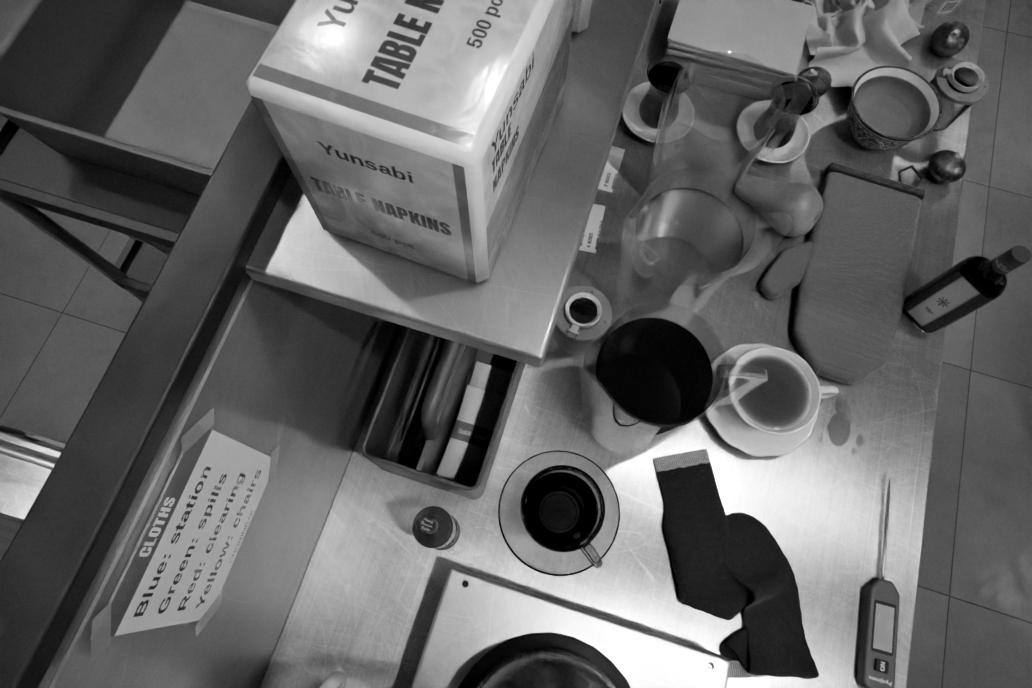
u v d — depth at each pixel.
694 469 0.776
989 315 1.829
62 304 1.781
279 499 0.592
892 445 0.793
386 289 0.405
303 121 0.297
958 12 1.005
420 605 0.725
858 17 0.918
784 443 0.776
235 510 0.503
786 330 0.836
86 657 0.375
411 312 0.400
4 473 0.810
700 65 0.918
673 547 0.740
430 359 0.802
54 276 1.806
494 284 0.407
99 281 1.804
